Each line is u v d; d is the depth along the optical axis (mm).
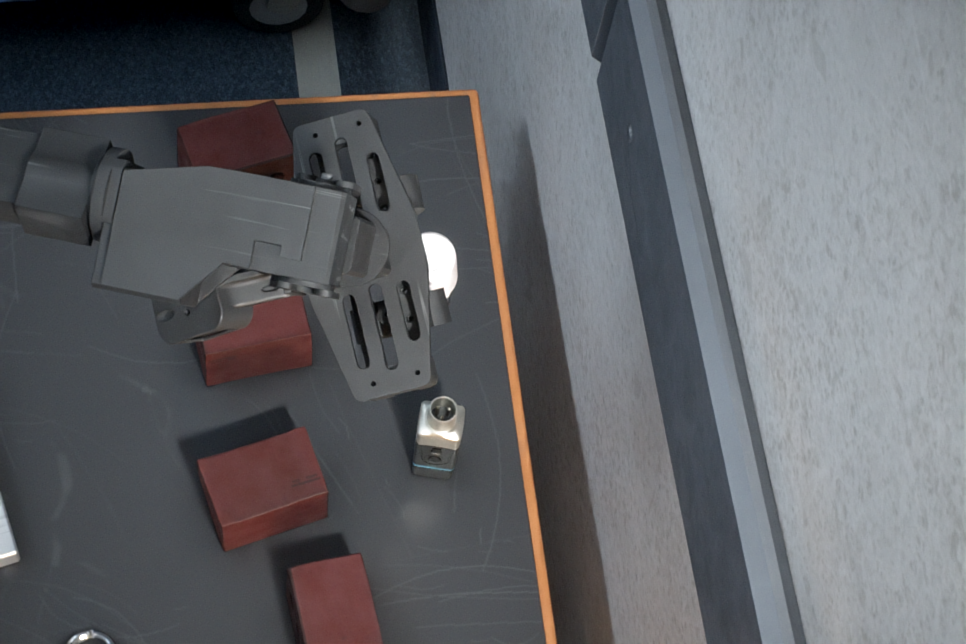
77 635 1287
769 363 974
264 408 1380
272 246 915
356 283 995
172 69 2094
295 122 1489
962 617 751
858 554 864
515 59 1608
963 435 735
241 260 913
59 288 1407
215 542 1332
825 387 891
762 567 958
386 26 2145
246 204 914
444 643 1316
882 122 792
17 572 1309
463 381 1405
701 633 1152
